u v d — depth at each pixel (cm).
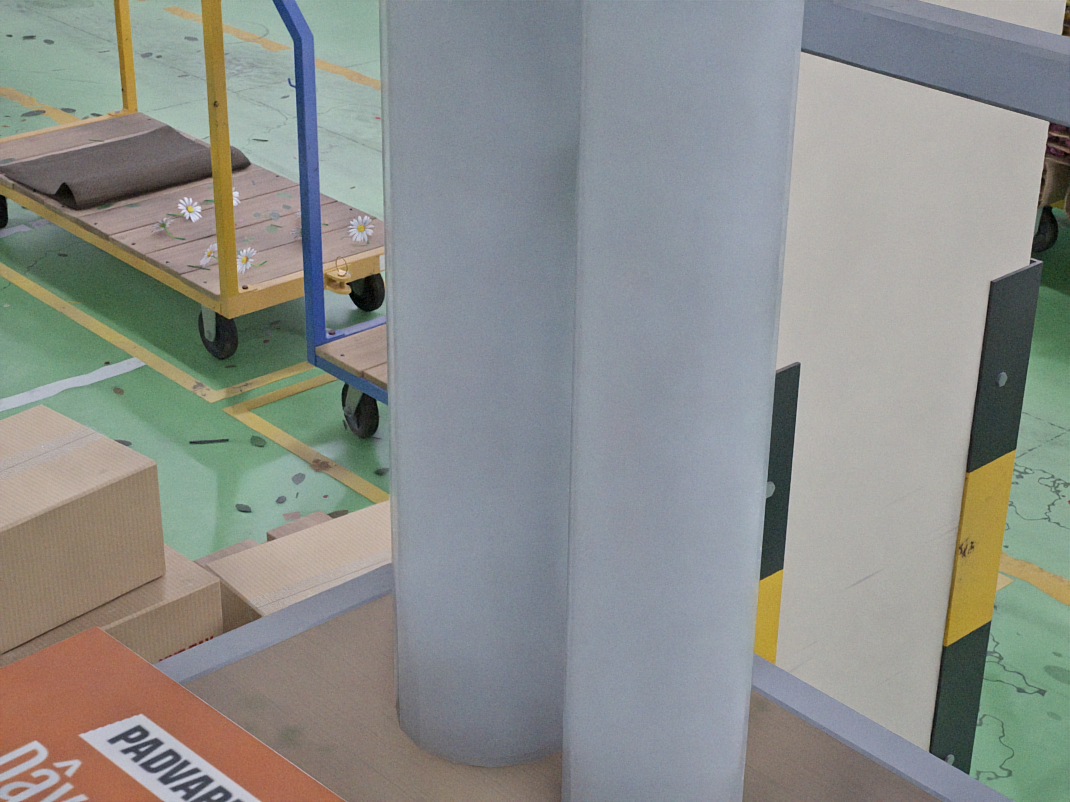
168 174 458.4
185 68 622.8
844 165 146.3
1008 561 348.0
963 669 187.7
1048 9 158.2
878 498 166.5
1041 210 479.6
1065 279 471.1
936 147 154.0
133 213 443.8
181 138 490.9
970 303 165.8
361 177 530.2
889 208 152.4
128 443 384.0
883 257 154.2
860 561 168.1
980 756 295.0
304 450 382.6
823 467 158.8
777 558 158.1
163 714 81.6
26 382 409.0
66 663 85.0
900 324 159.4
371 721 101.6
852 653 172.6
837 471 160.5
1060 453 387.0
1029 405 406.8
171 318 440.8
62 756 78.9
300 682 104.7
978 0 150.9
